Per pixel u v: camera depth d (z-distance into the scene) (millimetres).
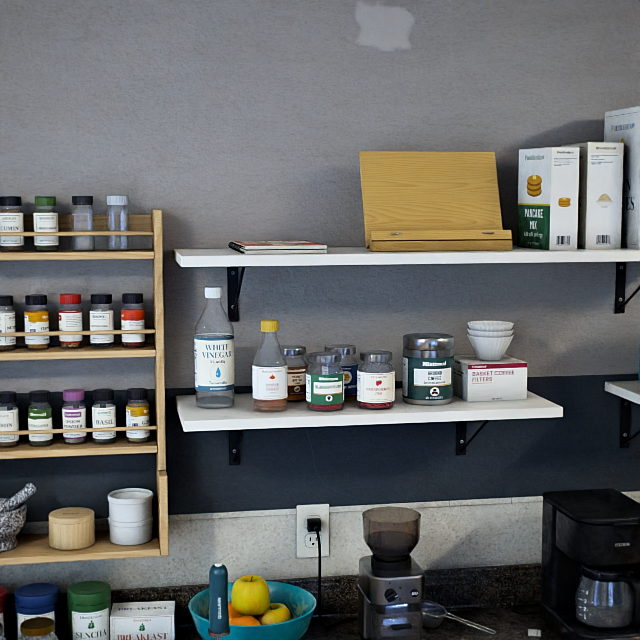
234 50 2277
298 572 2423
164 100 2263
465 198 2271
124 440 2280
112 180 2263
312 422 2116
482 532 2489
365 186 2240
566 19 2394
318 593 2334
